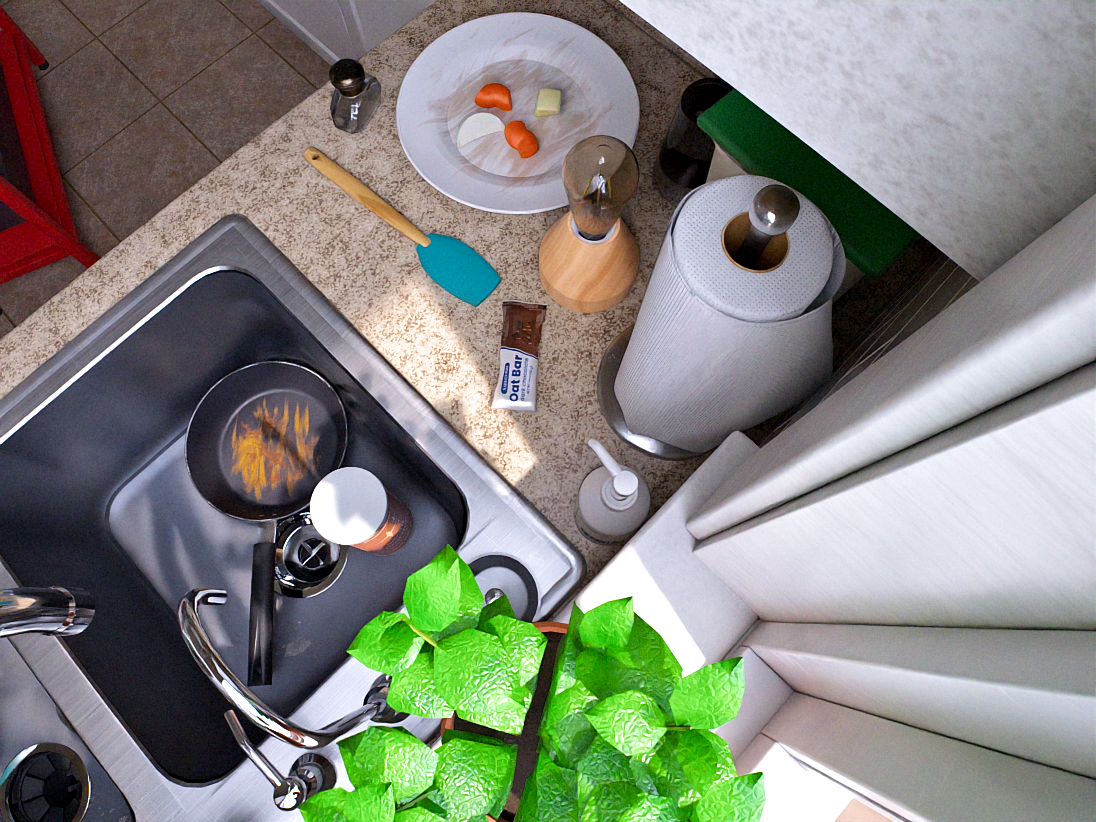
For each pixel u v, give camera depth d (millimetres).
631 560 476
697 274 420
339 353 711
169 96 1896
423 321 724
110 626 715
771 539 332
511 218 758
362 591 840
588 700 299
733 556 405
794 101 241
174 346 781
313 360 896
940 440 186
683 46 262
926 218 235
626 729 257
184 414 875
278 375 888
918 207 234
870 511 233
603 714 260
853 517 246
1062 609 187
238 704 364
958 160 209
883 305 709
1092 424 133
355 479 706
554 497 674
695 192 439
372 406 747
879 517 231
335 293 732
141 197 1806
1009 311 154
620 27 832
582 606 467
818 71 225
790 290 417
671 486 677
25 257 1597
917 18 187
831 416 276
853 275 572
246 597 838
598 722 260
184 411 873
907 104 209
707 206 433
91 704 616
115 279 736
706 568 474
